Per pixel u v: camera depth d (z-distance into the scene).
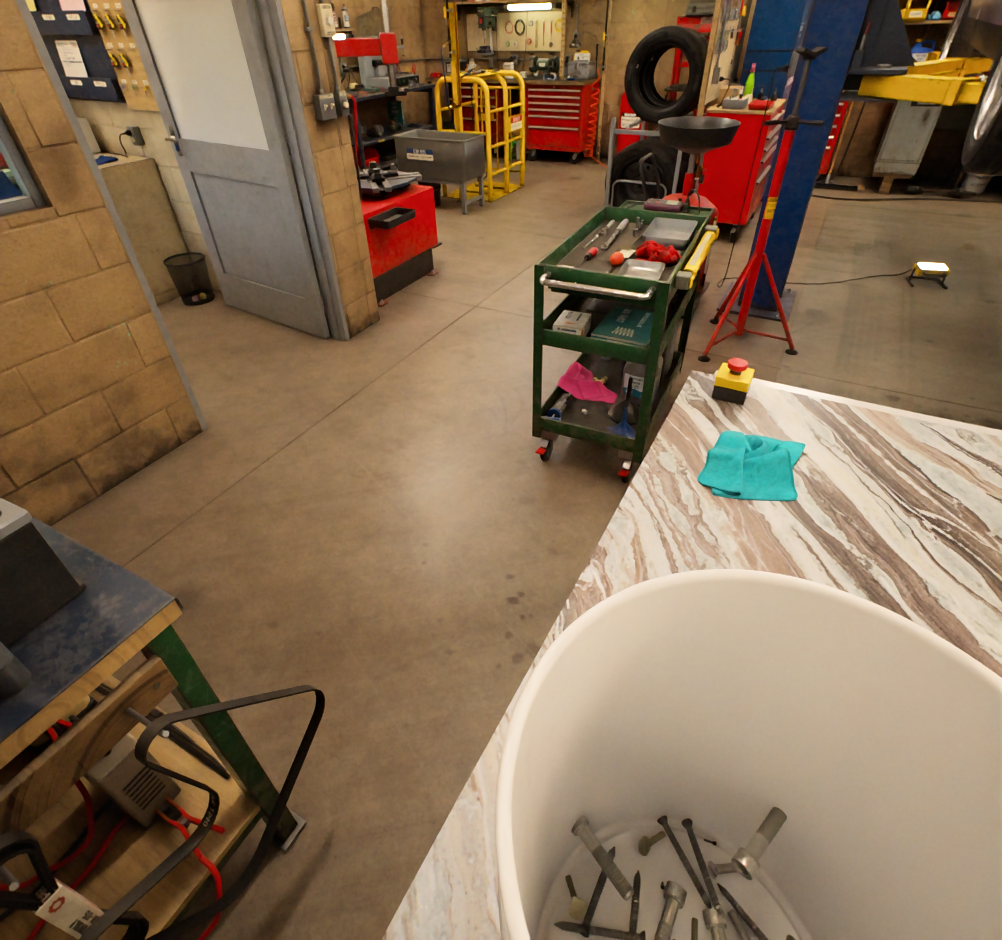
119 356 2.271
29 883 1.100
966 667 0.328
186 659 0.920
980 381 2.914
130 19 2.943
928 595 0.811
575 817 0.521
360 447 2.585
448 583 1.958
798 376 2.995
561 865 0.555
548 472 2.417
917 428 1.129
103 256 2.122
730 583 0.384
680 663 0.436
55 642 0.797
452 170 5.331
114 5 3.116
